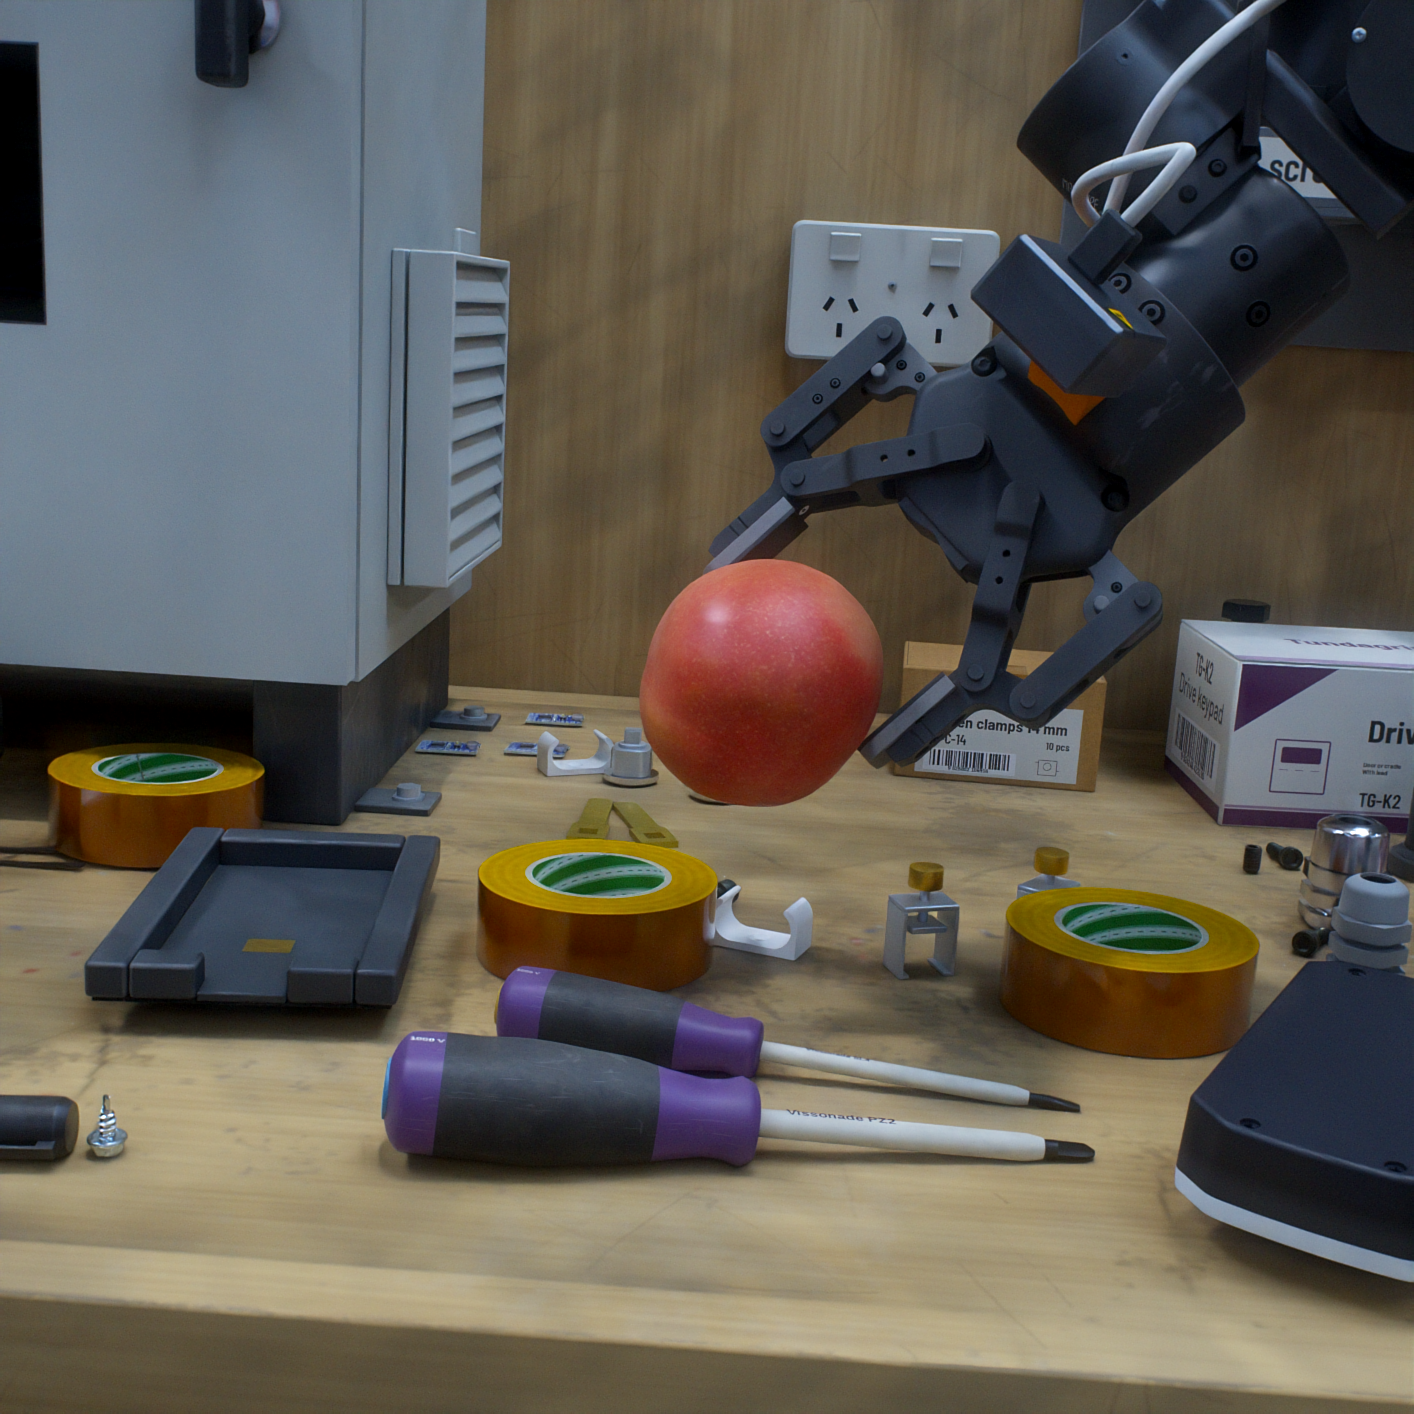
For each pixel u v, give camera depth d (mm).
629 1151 492
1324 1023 508
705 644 547
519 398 1062
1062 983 602
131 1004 593
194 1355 425
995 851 820
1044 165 583
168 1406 428
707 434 1062
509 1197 480
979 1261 462
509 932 626
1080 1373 416
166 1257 441
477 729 988
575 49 1016
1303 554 1062
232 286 720
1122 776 971
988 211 1026
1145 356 506
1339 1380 418
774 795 560
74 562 749
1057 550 570
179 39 699
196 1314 422
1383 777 879
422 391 794
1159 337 505
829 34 1008
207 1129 509
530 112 1025
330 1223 462
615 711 1055
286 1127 513
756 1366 418
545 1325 422
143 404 732
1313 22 987
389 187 770
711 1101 498
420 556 810
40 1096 486
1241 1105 464
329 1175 487
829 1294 442
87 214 716
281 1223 460
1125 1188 505
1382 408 1040
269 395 729
